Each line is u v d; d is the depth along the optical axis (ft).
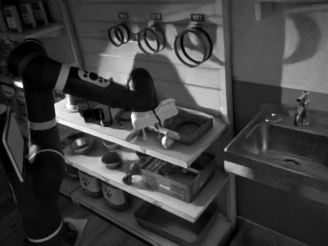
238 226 6.351
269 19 4.115
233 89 4.949
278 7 3.978
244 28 4.379
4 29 6.570
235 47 4.596
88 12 6.002
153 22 5.156
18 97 7.326
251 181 5.606
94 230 6.915
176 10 4.781
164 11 4.924
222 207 6.232
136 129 4.519
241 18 4.340
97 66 6.598
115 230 6.838
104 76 6.610
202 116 5.063
